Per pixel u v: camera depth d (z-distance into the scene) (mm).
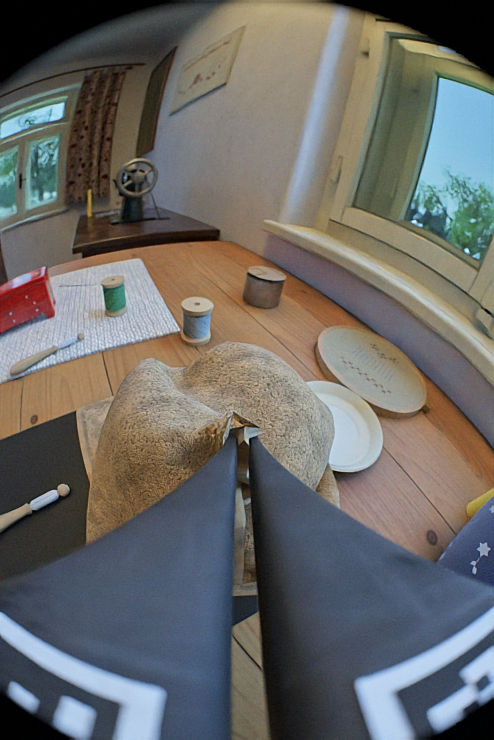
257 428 88
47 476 140
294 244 482
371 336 354
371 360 305
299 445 114
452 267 300
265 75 257
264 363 132
